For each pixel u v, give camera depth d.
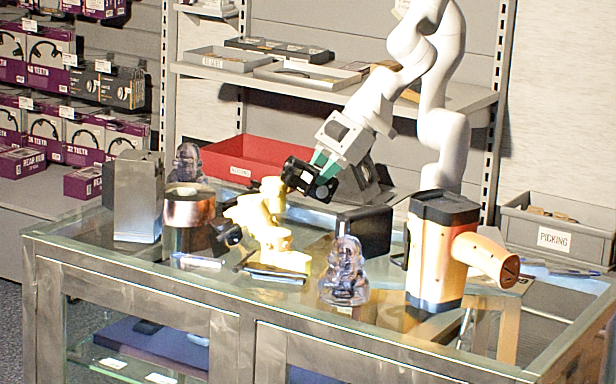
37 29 4.713
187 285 2.118
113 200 2.395
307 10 4.293
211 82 4.613
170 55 4.620
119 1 4.527
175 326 2.157
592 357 3.697
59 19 4.831
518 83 3.991
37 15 4.885
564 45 3.884
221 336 2.109
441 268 1.989
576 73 3.884
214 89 4.613
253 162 4.156
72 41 4.666
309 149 4.360
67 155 4.784
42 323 2.325
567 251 3.694
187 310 2.135
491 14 3.950
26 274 2.313
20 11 4.942
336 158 2.393
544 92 3.953
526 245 3.763
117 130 4.617
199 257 2.188
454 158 2.725
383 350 1.943
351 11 4.206
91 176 4.541
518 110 4.012
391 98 2.415
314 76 4.006
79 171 4.591
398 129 4.216
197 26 4.588
